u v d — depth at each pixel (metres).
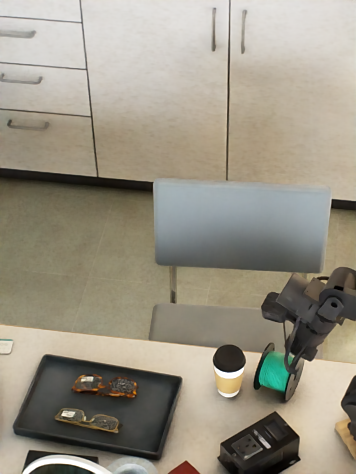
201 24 3.048
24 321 3.203
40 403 2.040
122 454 1.962
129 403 2.040
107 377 2.087
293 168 3.389
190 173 3.470
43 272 3.356
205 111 3.275
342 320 1.780
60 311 3.233
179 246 2.470
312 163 3.363
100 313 3.227
